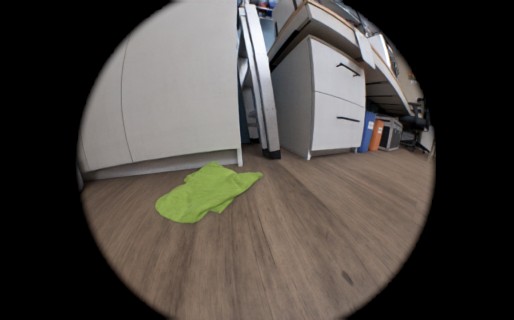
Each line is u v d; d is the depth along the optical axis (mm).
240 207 224
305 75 376
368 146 575
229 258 120
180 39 196
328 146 464
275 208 218
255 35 285
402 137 1125
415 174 217
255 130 848
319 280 78
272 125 444
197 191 252
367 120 475
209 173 330
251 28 267
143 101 243
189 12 143
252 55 338
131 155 287
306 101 418
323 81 346
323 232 147
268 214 203
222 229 169
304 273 92
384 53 298
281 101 647
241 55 587
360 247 100
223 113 339
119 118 222
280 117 702
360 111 448
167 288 58
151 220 160
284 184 304
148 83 226
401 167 312
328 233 143
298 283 81
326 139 447
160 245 116
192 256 114
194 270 95
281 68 550
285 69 512
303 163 448
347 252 102
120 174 332
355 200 202
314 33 276
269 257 121
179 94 278
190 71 259
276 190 279
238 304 61
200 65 260
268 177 348
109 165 254
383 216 132
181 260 104
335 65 326
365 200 193
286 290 75
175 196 227
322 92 363
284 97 599
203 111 321
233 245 140
